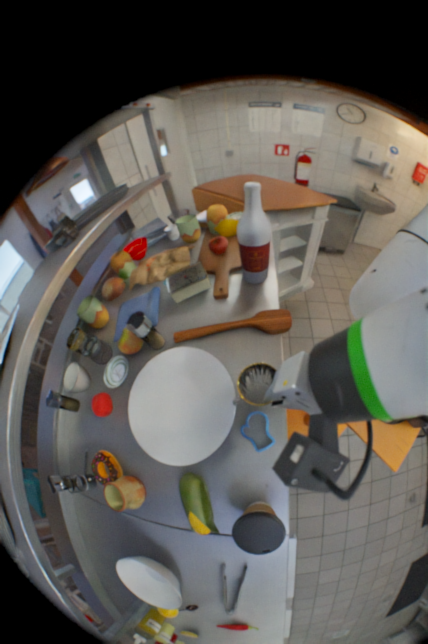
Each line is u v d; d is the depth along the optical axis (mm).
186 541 288
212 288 477
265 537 219
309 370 175
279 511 316
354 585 777
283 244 1057
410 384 96
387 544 904
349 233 1470
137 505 261
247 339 426
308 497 1090
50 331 1586
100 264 492
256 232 313
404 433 375
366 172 854
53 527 182
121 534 274
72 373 356
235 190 748
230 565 271
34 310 120
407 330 92
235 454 352
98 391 389
